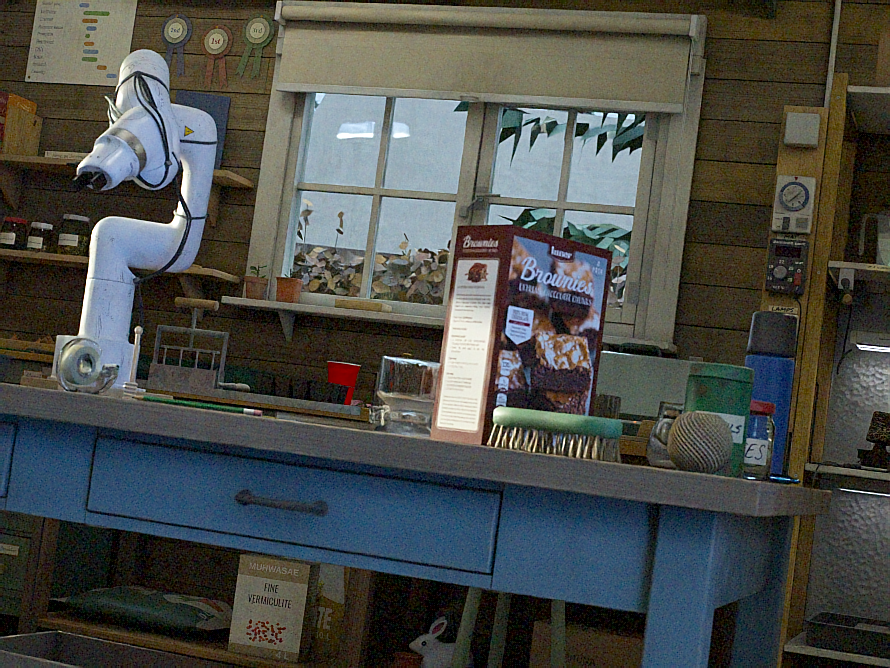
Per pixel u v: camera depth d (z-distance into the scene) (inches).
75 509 78.89
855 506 166.61
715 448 74.95
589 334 83.06
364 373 186.52
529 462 69.25
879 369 167.35
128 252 102.42
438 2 188.66
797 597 165.92
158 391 168.34
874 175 170.26
